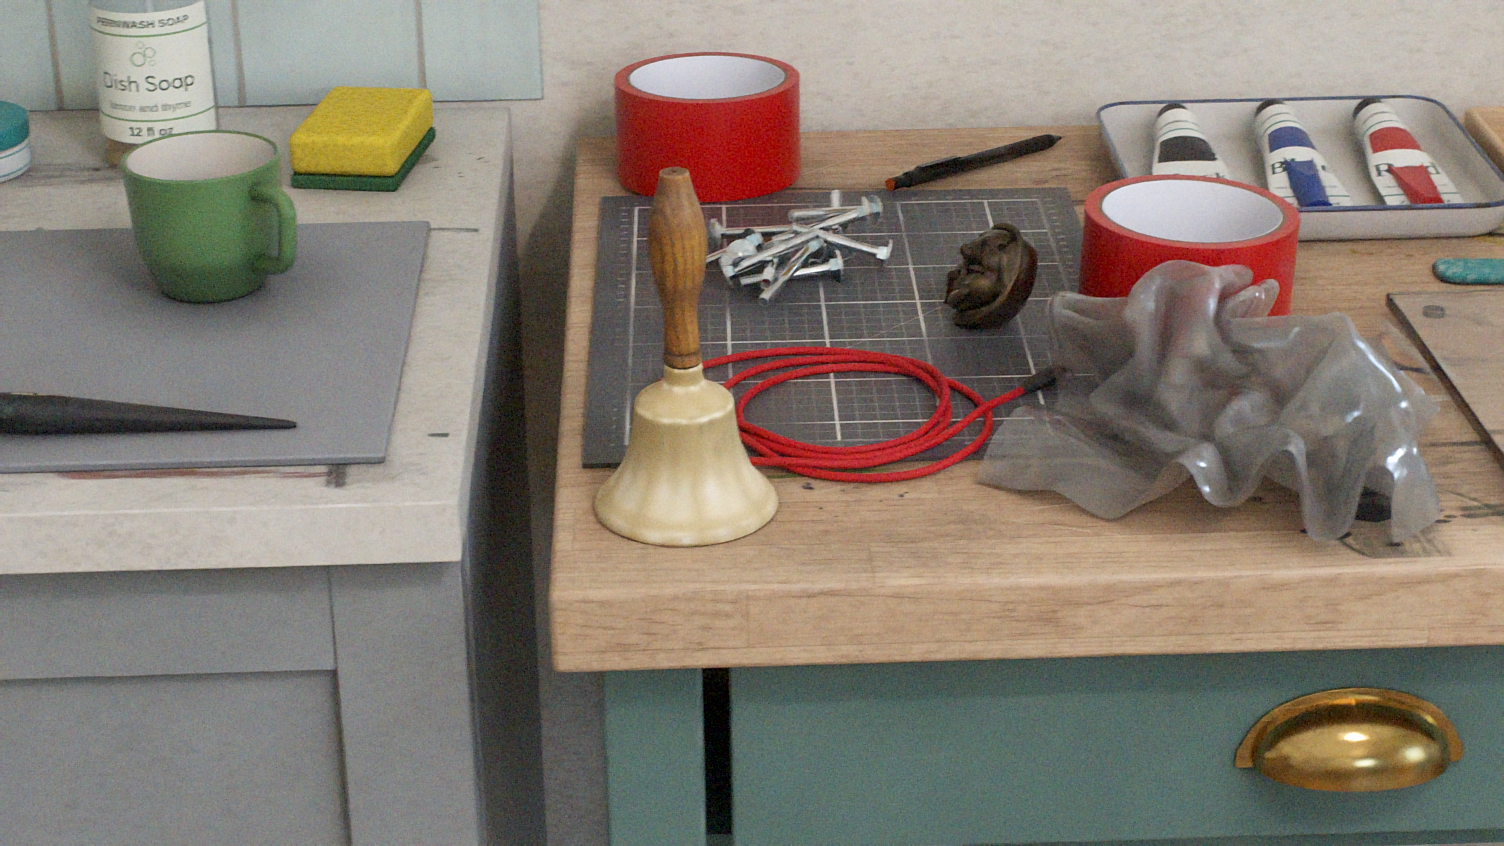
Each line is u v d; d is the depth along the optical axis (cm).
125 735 130.6
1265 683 126.2
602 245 156.1
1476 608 121.6
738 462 124.9
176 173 145.9
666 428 123.1
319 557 124.1
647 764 126.8
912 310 147.0
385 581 126.9
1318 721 125.7
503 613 153.2
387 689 129.2
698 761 126.8
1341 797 128.9
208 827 132.9
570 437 133.9
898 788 127.8
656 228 120.5
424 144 164.9
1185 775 128.1
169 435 128.6
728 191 161.9
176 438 128.3
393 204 157.5
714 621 120.5
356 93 165.4
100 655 128.0
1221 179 147.8
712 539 123.4
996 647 121.5
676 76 168.9
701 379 124.1
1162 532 124.1
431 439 129.1
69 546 123.4
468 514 129.4
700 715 125.9
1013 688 125.8
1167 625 121.4
